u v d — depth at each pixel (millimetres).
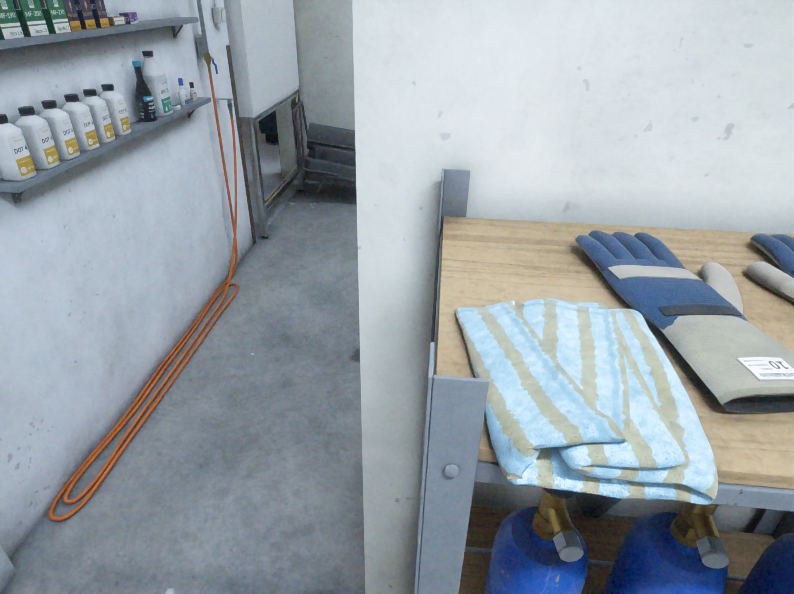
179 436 1984
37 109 1551
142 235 2145
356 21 577
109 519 1674
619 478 298
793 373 370
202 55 2529
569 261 556
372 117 629
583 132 612
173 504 1725
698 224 654
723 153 608
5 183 1400
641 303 455
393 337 795
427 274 732
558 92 593
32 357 1595
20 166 1405
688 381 388
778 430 346
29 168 1434
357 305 2812
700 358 387
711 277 504
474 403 303
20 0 1369
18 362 1542
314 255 3324
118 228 1981
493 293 496
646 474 295
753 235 590
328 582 1507
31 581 1498
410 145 642
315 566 1548
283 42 3520
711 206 641
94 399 1905
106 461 1876
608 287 509
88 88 1765
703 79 570
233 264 3129
